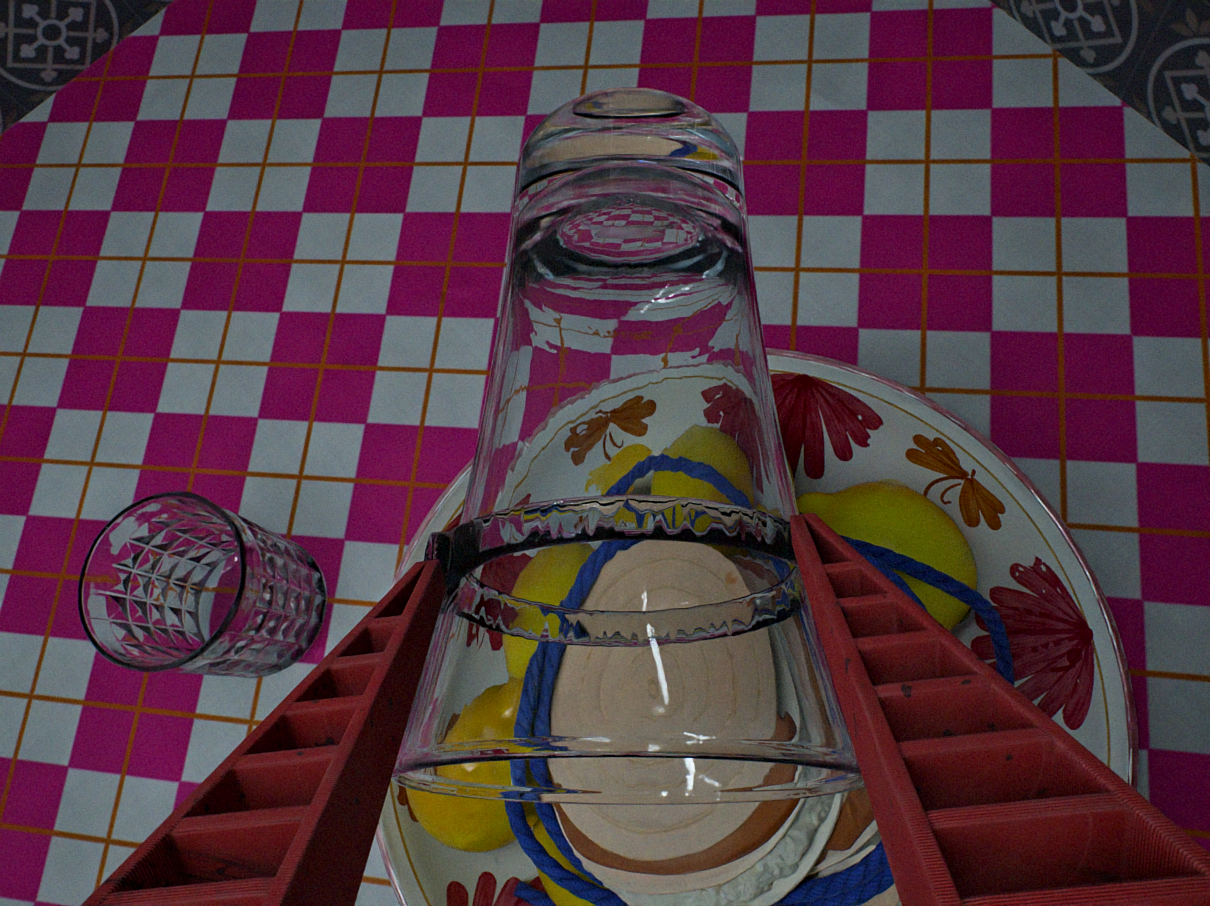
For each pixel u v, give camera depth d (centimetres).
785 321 51.4
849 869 31.4
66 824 50.3
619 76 57.6
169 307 58.4
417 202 57.5
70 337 59.1
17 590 54.7
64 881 49.5
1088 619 36.7
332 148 59.7
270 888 9.5
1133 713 34.9
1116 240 49.6
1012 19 54.2
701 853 30.8
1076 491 46.4
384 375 54.6
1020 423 47.8
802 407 42.9
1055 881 9.3
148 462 55.6
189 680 51.4
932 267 50.9
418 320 55.3
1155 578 44.7
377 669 13.3
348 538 52.2
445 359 54.2
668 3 58.5
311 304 56.8
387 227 57.4
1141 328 48.1
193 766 50.0
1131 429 46.8
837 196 53.0
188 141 61.8
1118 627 44.4
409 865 38.4
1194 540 44.9
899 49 54.9
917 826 9.0
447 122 58.8
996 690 10.9
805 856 30.8
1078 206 50.5
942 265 50.8
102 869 49.3
